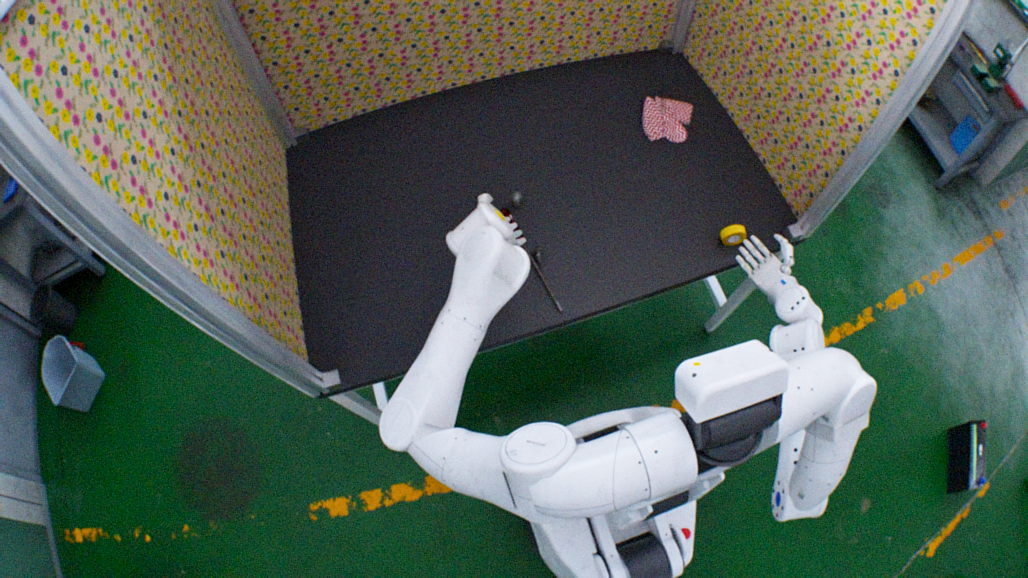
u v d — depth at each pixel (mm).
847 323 1927
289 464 1736
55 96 323
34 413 1749
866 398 578
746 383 491
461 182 1286
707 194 1261
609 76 1453
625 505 533
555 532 1301
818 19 860
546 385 1866
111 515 1570
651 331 1945
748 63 1195
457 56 1332
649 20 1390
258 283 911
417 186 1284
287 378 907
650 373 1874
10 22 210
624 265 1177
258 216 1002
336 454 1758
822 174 1066
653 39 1474
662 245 1198
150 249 478
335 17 1069
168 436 1761
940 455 1610
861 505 1574
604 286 1155
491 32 1288
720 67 1334
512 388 1864
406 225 1235
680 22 1378
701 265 1173
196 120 739
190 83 723
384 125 1382
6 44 213
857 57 797
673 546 1193
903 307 1946
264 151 1139
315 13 1033
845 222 2154
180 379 1875
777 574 1496
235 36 960
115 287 2081
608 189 1269
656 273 1167
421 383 744
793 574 1487
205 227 717
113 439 1735
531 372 1889
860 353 1863
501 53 1372
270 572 1542
